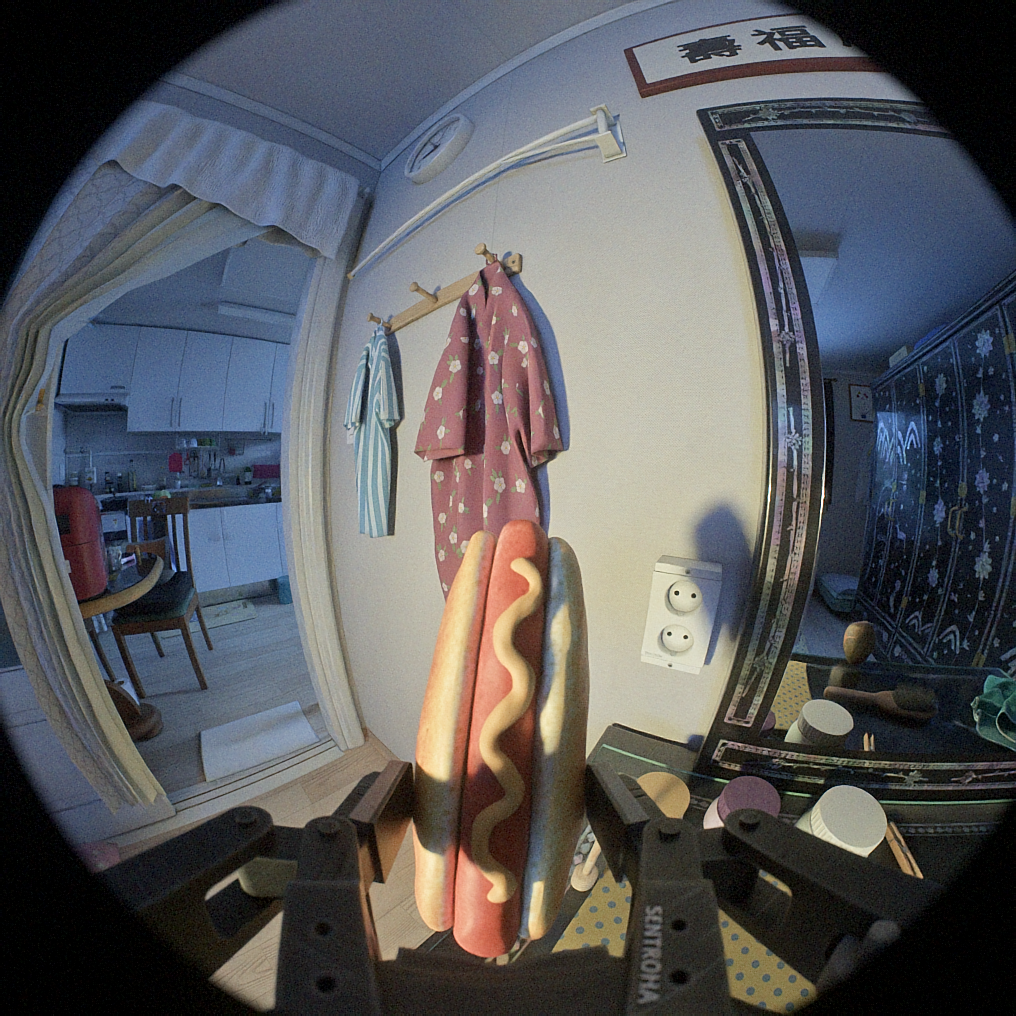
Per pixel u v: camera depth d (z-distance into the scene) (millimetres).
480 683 84
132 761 238
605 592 378
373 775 69
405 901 370
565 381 385
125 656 602
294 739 831
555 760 70
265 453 2383
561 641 91
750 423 267
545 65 291
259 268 1038
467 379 381
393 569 655
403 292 584
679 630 305
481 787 64
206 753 580
